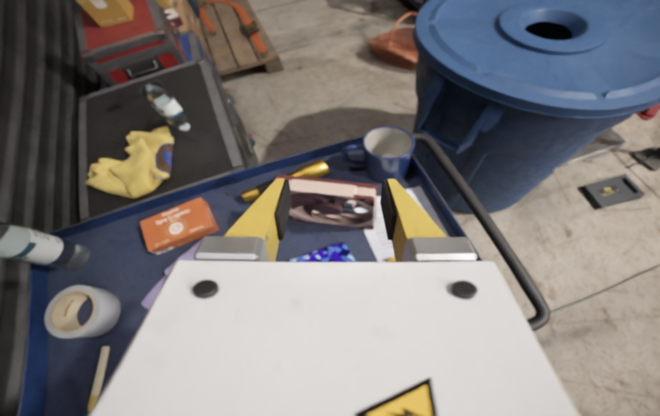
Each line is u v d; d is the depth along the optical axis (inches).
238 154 37.01
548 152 33.68
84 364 19.48
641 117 63.82
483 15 31.85
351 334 2.64
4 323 31.95
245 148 46.74
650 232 52.87
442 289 3.07
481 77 27.54
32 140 45.95
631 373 43.84
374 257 21.30
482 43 29.73
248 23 78.94
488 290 3.05
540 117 28.10
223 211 23.69
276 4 93.94
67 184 49.53
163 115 35.45
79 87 64.53
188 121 40.32
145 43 43.70
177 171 36.83
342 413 2.06
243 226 4.45
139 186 34.71
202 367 2.33
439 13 32.48
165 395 2.12
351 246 21.75
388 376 2.30
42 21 61.98
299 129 68.85
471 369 2.33
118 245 23.19
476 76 27.63
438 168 47.54
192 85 43.58
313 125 69.03
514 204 57.45
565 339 46.68
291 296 2.99
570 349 45.97
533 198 57.66
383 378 2.29
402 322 2.74
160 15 46.20
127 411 2.02
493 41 29.77
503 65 28.11
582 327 47.19
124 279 21.94
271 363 2.39
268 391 2.19
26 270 36.34
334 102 71.64
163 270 22.02
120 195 35.70
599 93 25.83
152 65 47.36
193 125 39.90
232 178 24.03
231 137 38.27
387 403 2.11
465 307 2.87
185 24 62.04
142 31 43.66
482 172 41.98
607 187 55.81
